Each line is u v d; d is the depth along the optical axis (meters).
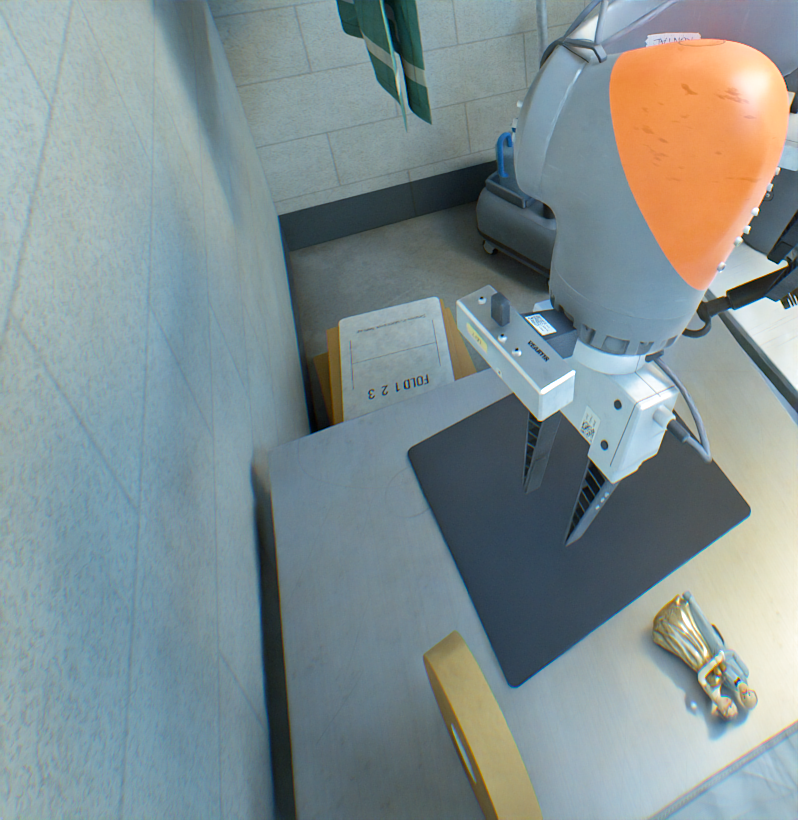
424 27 2.201
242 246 1.381
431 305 1.960
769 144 0.426
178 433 0.684
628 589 0.841
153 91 0.950
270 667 0.840
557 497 0.918
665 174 0.419
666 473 0.944
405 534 0.887
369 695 0.769
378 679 0.779
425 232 2.507
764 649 0.804
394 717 0.755
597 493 0.542
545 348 0.452
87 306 0.537
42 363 0.445
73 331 0.501
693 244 0.441
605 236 0.444
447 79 2.326
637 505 0.912
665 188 0.421
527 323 0.469
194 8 1.613
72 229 0.545
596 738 0.744
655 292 0.459
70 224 0.544
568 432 0.984
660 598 0.838
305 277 2.345
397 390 1.761
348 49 2.142
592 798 0.711
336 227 2.453
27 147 0.504
